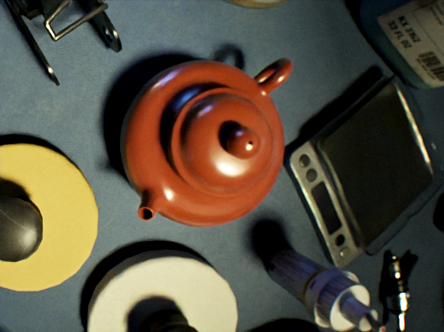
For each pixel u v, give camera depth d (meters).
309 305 0.124
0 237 0.172
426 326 0.129
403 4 0.120
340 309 0.108
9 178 0.203
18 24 0.232
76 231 0.192
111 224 0.208
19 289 0.200
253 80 0.154
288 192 0.178
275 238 0.179
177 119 0.148
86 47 0.219
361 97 0.160
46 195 0.197
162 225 0.199
